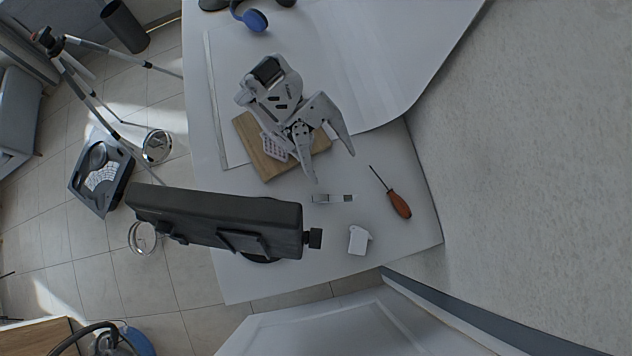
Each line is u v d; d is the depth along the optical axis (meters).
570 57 0.163
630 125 0.117
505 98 0.284
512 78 0.258
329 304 1.255
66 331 1.194
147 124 1.553
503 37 0.245
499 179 0.343
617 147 0.137
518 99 0.261
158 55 1.653
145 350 1.136
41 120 1.578
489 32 0.264
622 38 0.097
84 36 1.485
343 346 0.732
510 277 0.349
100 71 1.645
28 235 1.390
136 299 1.351
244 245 0.298
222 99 0.627
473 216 0.437
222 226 0.258
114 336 0.998
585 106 0.165
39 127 1.566
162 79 1.612
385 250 0.569
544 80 0.209
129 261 1.393
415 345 0.618
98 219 1.435
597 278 0.174
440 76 0.417
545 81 0.208
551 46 0.181
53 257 1.371
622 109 0.122
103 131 1.412
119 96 1.595
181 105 1.573
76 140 1.536
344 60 0.640
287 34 0.663
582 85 0.161
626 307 0.128
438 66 0.383
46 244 1.386
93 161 1.401
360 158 0.604
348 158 0.604
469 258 0.477
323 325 0.973
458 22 0.292
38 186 1.468
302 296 1.380
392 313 0.899
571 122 0.190
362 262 0.564
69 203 1.449
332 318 1.036
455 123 0.421
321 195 0.552
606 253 0.163
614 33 0.102
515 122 0.279
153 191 0.248
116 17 1.240
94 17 1.388
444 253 0.590
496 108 0.308
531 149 0.263
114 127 1.550
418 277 0.813
